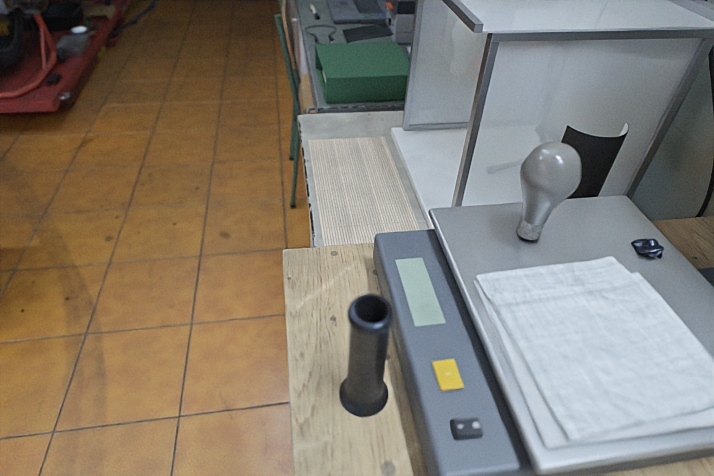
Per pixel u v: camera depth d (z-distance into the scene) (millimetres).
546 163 438
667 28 634
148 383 1430
